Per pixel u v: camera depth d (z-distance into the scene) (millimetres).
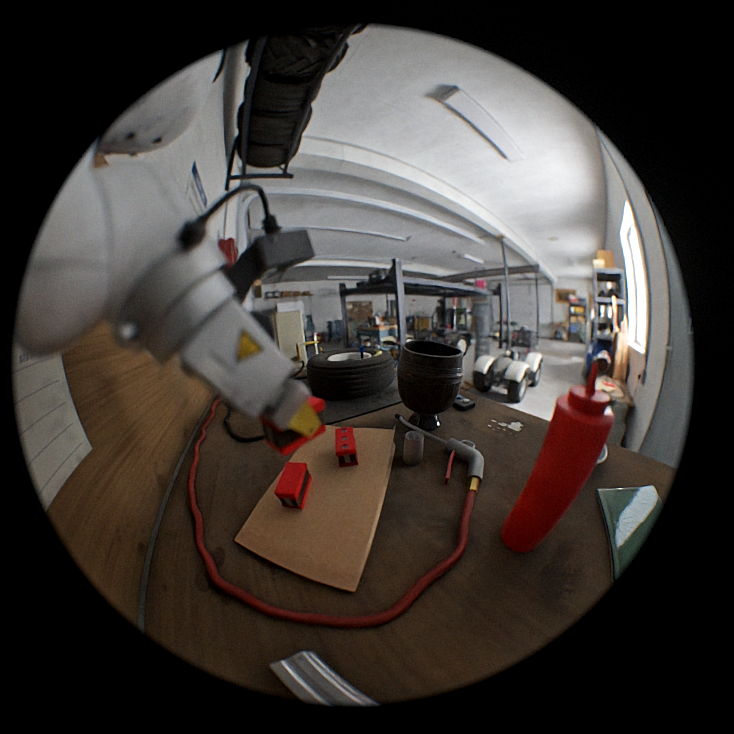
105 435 100
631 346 709
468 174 1579
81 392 74
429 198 2030
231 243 915
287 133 587
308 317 9515
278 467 286
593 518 68
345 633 60
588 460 62
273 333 117
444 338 4335
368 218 3239
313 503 192
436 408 314
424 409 321
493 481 204
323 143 1177
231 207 1226
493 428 323
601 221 1009
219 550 127
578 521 81
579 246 2286
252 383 94
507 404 1953
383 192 2317
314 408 159
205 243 70
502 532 123
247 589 91
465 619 52
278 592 95
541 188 1249
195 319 71
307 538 151
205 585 78
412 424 368
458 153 1229
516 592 55
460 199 2048
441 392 300
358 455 261
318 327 9845
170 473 220
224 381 82
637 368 568
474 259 5470
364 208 2835
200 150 300
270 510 181
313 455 271
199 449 314
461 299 11397
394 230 3841
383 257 6061
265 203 102
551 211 1652
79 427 61
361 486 210
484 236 3575
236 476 256
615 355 981
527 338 2477
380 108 757
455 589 86
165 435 246
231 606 67
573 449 72
